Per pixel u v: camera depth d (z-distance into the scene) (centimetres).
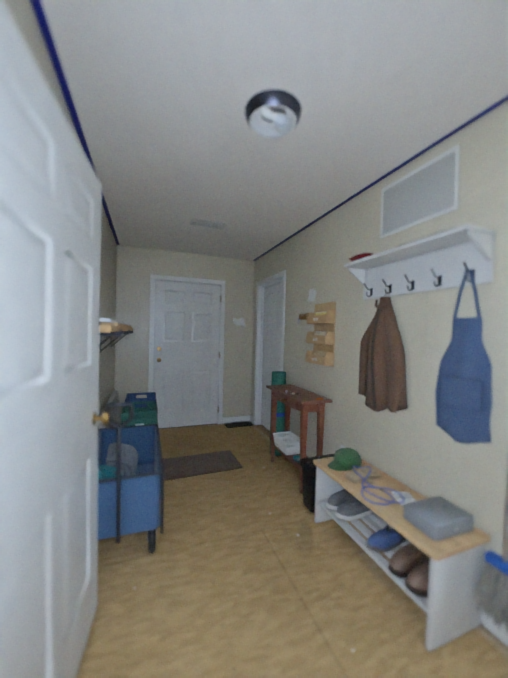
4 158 60.5
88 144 168.1
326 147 166.2
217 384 421.1
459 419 140.5
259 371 422.0
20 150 67.1
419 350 169.8
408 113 138.3
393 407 174.2
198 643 123.3
